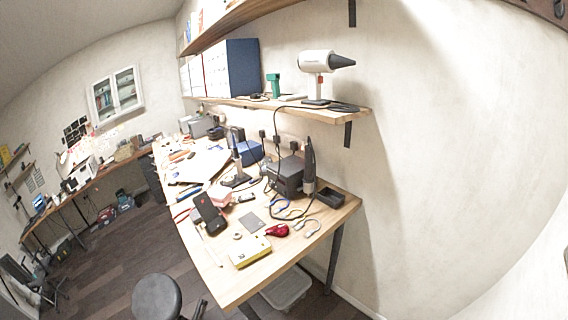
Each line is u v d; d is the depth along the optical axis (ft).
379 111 1.677
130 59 4.192
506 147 0.873
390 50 1.269
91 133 4.166
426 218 1.765
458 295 1.667
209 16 2.685
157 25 4.167
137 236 5.066
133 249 4.577
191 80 3.515
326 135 2.321
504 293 0.905
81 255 3.612
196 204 1.752
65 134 2.926
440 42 0.910
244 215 2.117
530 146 0.665
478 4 0.415
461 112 1.094
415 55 1.139
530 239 0.796
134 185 6.834
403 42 1.142
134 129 5.911
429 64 1.097
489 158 1.041
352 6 1.202
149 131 6.541
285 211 2.184
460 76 0.950
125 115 5.287
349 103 1.876
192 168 2.771
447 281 1.767
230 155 3.117
